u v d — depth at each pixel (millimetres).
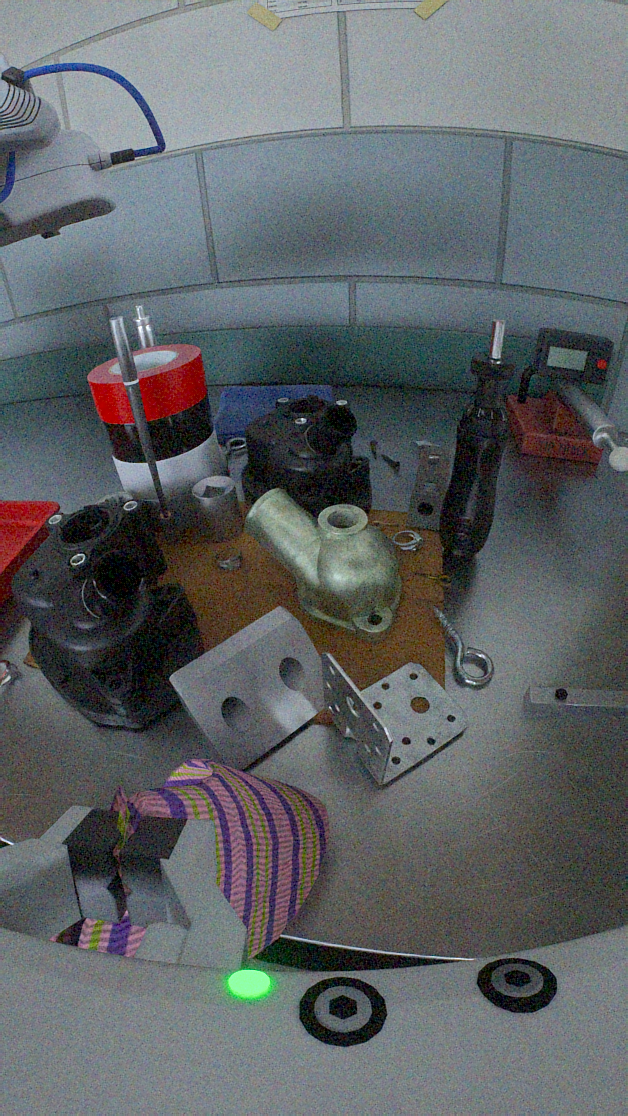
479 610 310
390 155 423
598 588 316
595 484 422
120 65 361
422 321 572
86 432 593
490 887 179
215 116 413
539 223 440
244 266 560
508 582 328
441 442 495
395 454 478
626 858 176
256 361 641
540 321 530
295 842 159
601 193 389
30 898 59
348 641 293
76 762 240
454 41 304
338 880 190
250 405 587
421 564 342
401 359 598
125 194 497
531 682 263
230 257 553
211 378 673
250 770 236
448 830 203
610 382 559
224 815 119
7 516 423
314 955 198
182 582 344
